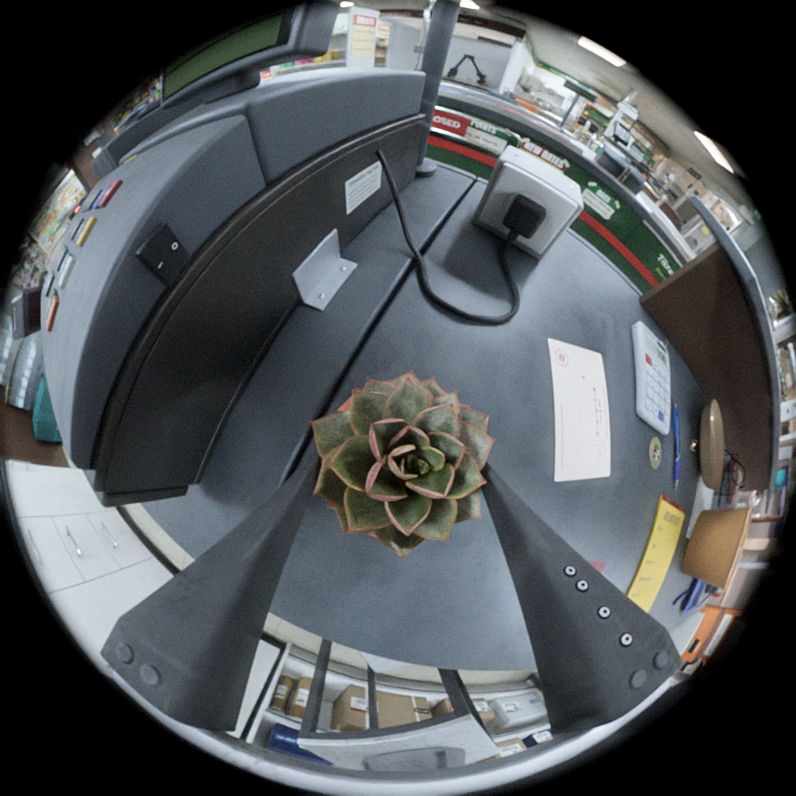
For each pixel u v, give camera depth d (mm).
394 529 88
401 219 201
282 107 53
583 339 226
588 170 597
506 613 157
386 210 237
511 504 66
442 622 152
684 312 202
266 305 154
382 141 137
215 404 146
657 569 168
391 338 200
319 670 372
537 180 148
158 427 96
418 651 143
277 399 181
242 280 118
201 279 88
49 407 456
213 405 144
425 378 196
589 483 191
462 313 206
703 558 124
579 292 244
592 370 218
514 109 651
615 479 195
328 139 97
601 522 184
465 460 85
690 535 186
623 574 170
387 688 623
